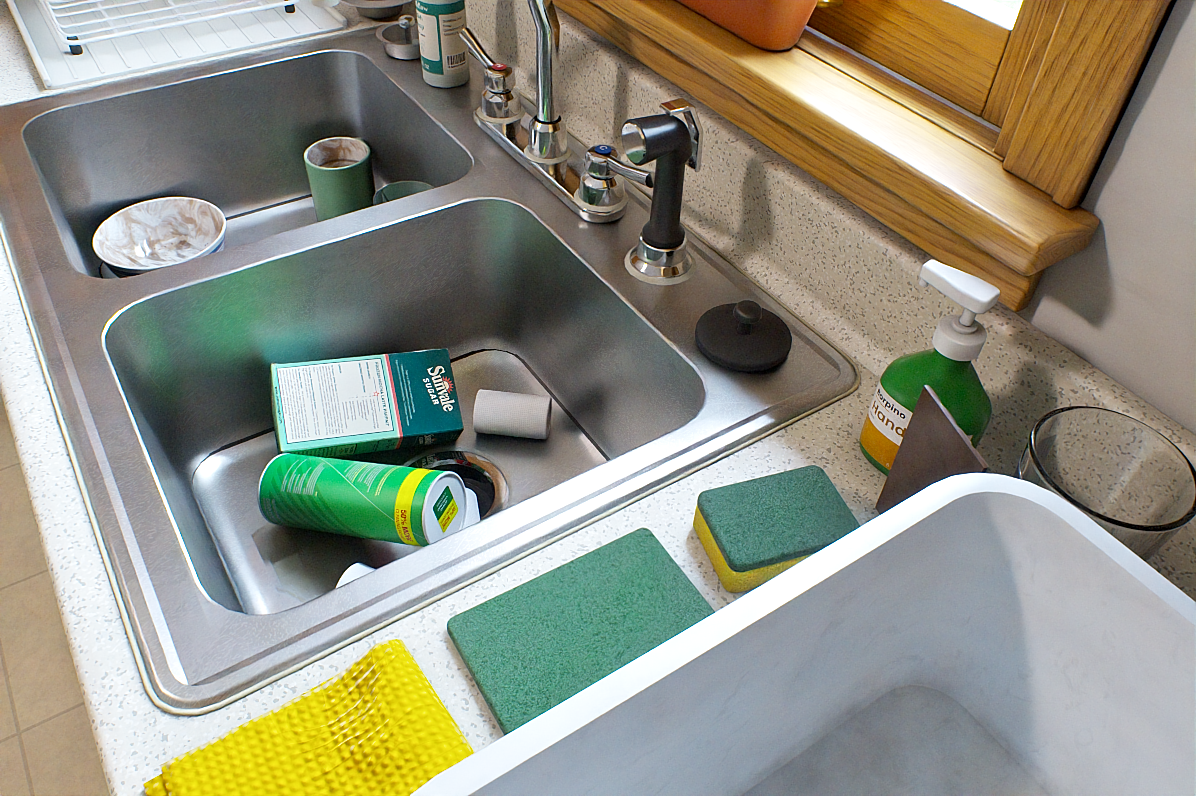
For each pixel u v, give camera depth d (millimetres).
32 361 714
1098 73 522
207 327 821
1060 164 563
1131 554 435
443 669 540
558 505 630
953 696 538
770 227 811
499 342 1017
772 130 773
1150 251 548
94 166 1061
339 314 894
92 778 1373
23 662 1505
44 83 1031
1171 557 588
